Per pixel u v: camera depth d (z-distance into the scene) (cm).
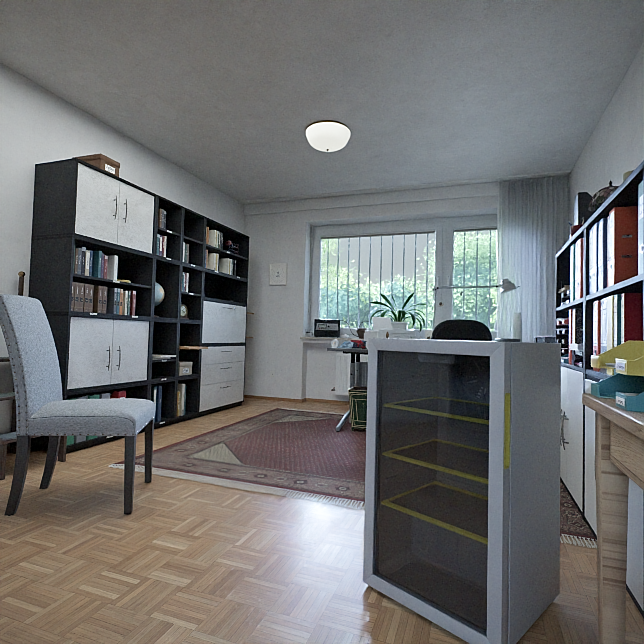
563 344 280.1
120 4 231.6
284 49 264.5
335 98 317.4
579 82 289.8
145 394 362.1
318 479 252.6
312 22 241.0
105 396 323.5
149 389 363.7
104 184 318.7
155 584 144.8
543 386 134.4
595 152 348.7
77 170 295.6
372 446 146.4
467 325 303.5
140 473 257.3
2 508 202.3
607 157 316.0
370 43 257.0
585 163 380.8
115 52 271.7
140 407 221.0
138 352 353.0
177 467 267.7
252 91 311.2
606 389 98.9
